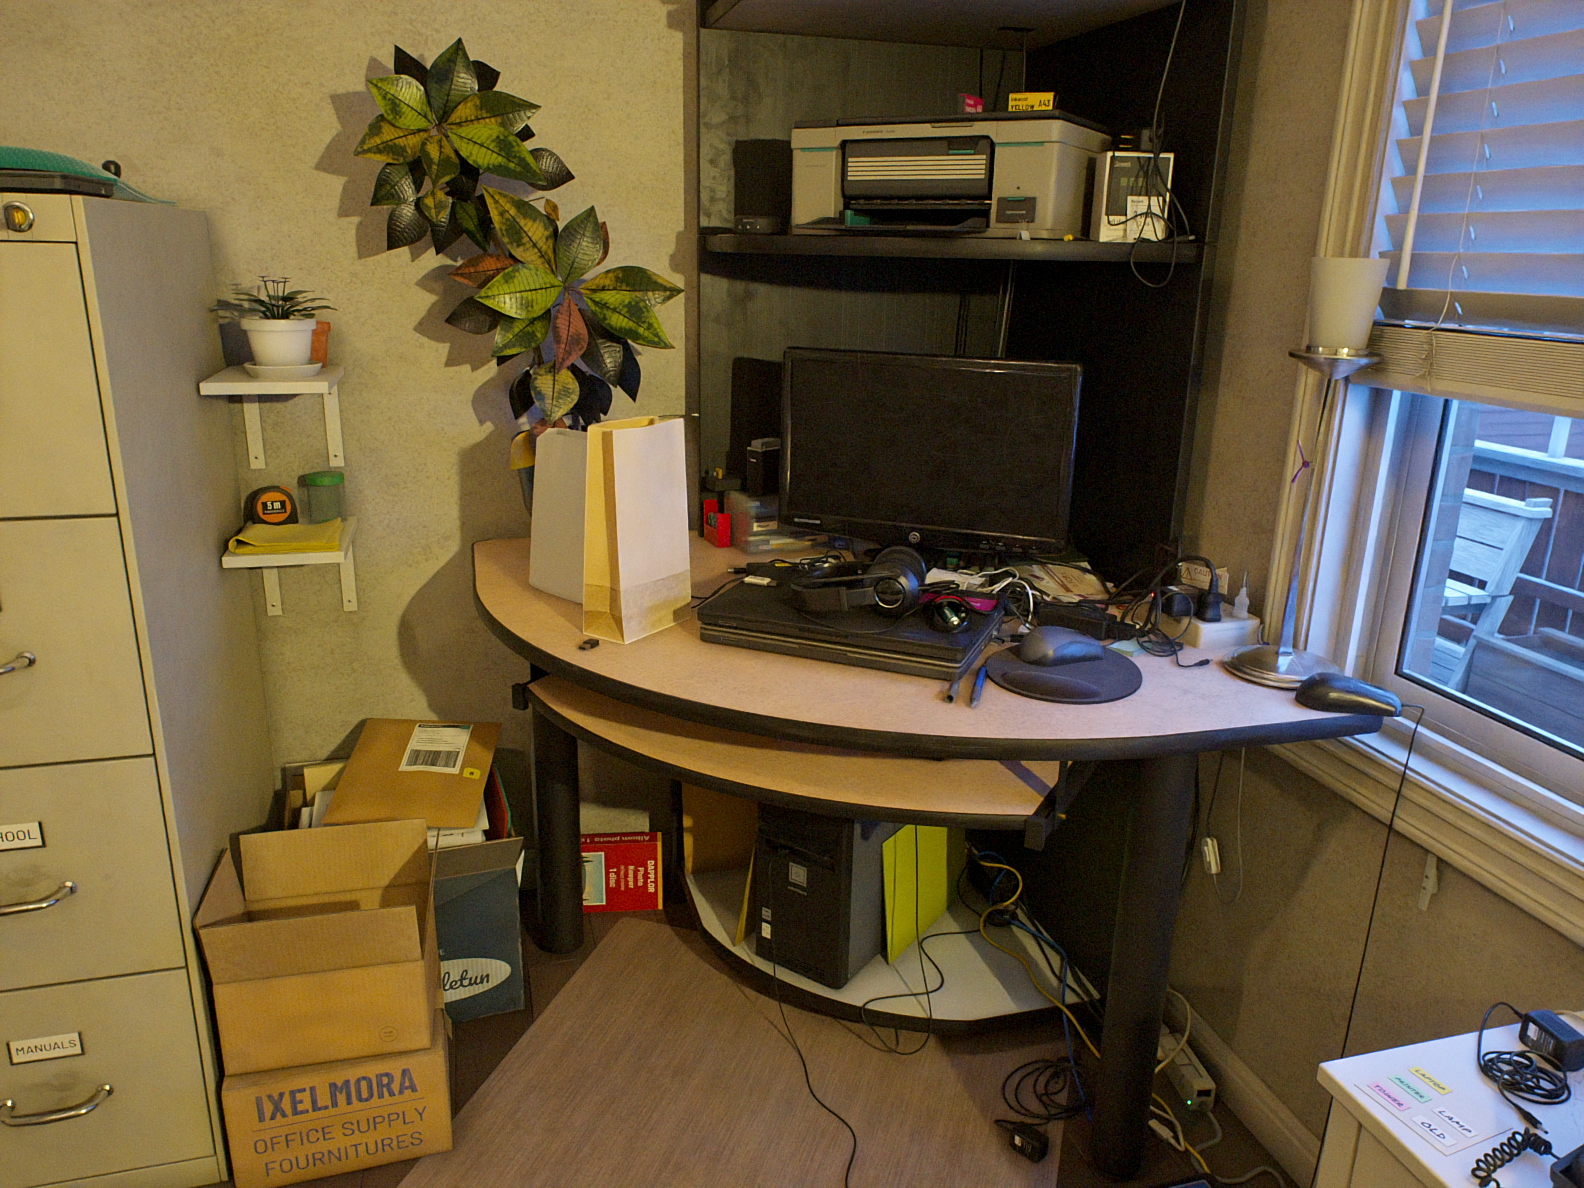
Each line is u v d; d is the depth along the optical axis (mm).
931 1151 1694
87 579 1346
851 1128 1731
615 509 1545
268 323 1745
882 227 1581
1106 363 1881
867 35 1948
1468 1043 1117
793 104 1993
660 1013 1986
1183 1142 1705
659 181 2048
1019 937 2058
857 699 1408
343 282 1956
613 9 1949
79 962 1471
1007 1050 1912
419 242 1970
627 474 1540
